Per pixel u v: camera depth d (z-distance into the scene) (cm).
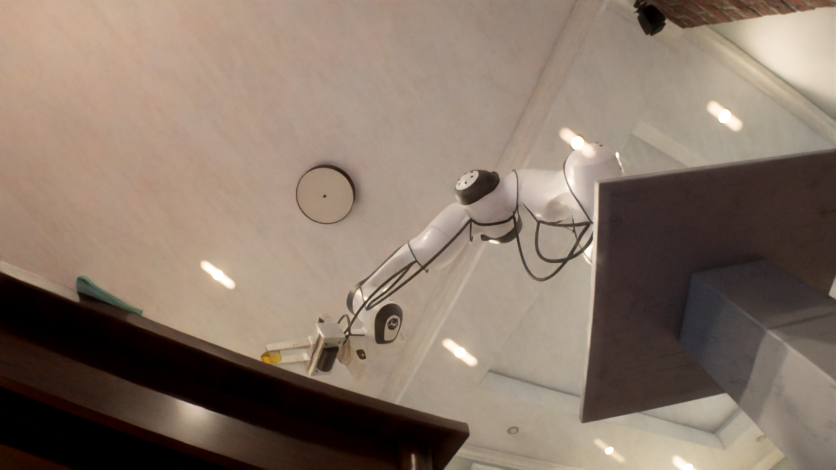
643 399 47.8
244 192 229.3
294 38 194.2
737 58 176.9
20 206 229.7
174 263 248.8
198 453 37.9
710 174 35.1
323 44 195.9
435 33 194.4
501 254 228.0
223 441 39.4
